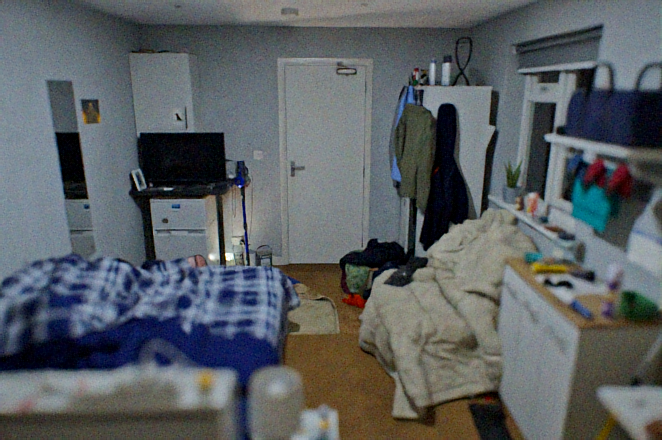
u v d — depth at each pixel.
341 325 3.597
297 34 4.253
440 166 3.667
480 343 2.691
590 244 2.438
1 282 2.366
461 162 3.691
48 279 2.439
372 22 3.965
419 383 2.582
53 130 2.838
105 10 3.433
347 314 3.774
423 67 4.370
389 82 4.395
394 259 4.114
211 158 4.108
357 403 2.703
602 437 1.923
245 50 4.273
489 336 2.671
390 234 4.799
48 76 2.787
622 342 1.899
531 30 3.099
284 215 4.689
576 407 1.975
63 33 2.954
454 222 3.650
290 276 4.536
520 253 2.780
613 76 1.860
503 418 2.562
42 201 2.721
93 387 1.213
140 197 4.225
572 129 2.140
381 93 4.419
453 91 3.542
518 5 3.140
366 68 4.354
